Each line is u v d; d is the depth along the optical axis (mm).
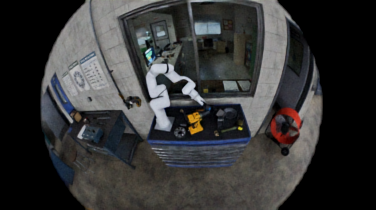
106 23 750
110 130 1341
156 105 948
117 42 918
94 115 1663
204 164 1314
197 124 976
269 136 1683
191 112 1242
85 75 1219
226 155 1038
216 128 1035
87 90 1428
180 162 1375
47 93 1677
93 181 1478
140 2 638
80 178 1451
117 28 809
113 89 1368
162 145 1055
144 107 1547
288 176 969
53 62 945
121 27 825
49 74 1147
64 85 1390
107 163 1847
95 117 1571
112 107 1637
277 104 1978
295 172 915
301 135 1398
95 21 700
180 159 1273
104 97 1496
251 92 1219
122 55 1025
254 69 1010
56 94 1635
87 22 676
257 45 824
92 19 646
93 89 1401
